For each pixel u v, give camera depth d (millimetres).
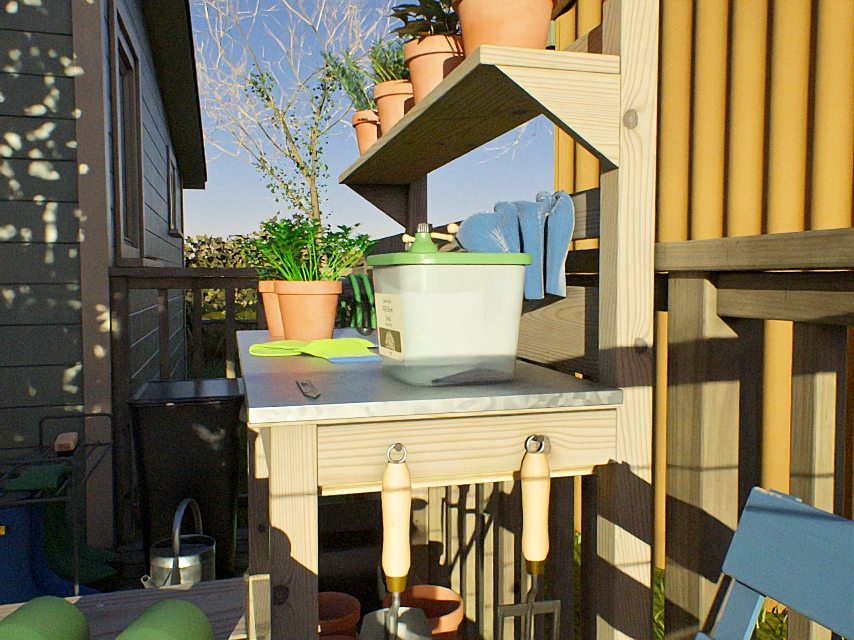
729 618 476
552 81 769
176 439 2234
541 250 928
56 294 2559
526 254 831
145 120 4069
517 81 759
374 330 1685
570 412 796
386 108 1340
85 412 2585
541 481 755
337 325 9595
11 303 2524
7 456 2545
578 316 926
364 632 731
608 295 822
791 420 669
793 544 437
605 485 836
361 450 735
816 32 2068
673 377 811
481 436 768
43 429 2570
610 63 785
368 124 1559
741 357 769
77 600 531
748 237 675
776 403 2191
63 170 2545
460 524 1710
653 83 800
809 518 435
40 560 1902
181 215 7072
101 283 2577
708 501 767
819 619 405
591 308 892
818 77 2057
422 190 1718
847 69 2020
